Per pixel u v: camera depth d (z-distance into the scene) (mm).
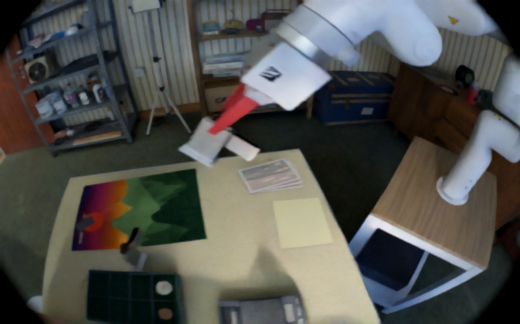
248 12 1712
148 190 598
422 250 908
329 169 1691
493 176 643
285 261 452
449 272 993
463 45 1228
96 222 511
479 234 474
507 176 828
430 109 1409
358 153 1819
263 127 2093
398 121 1793
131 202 566
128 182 619
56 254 423
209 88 1871
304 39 211
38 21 1183
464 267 446
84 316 316
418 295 649
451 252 458
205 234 502
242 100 265
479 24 187
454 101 1155
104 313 330
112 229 500
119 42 1658
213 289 405
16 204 1373
